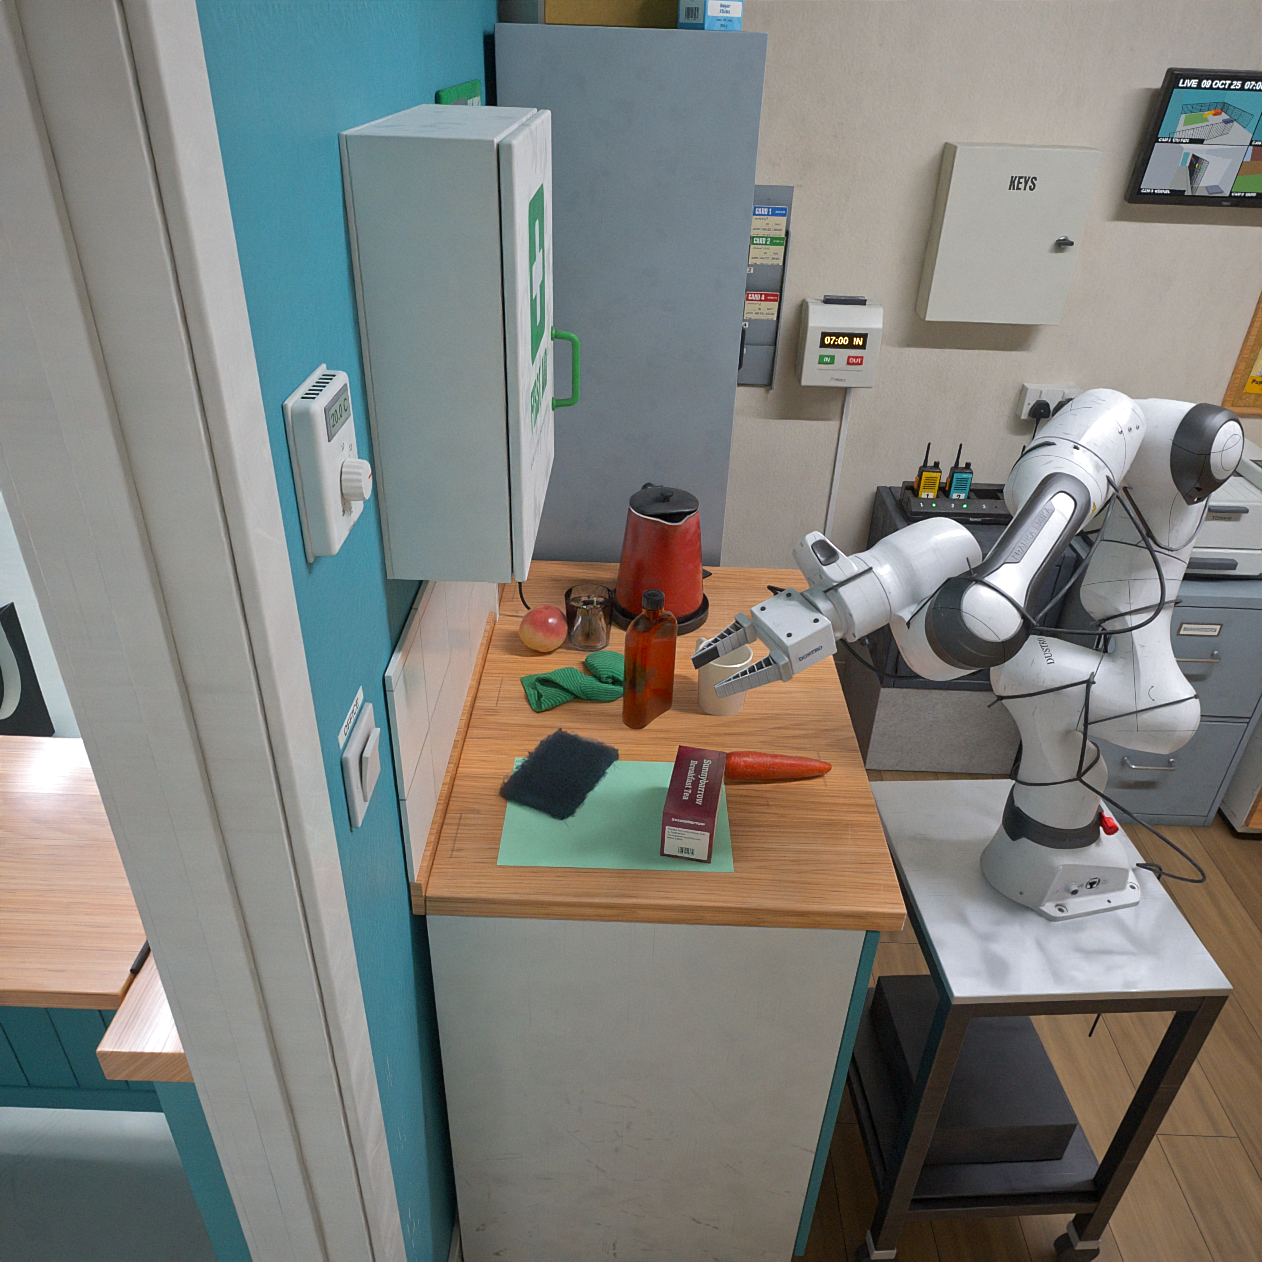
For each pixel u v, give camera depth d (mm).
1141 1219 1755
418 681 1144
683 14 1517
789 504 2831
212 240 543
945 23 2211
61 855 1161
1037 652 1292
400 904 1141
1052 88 2274
